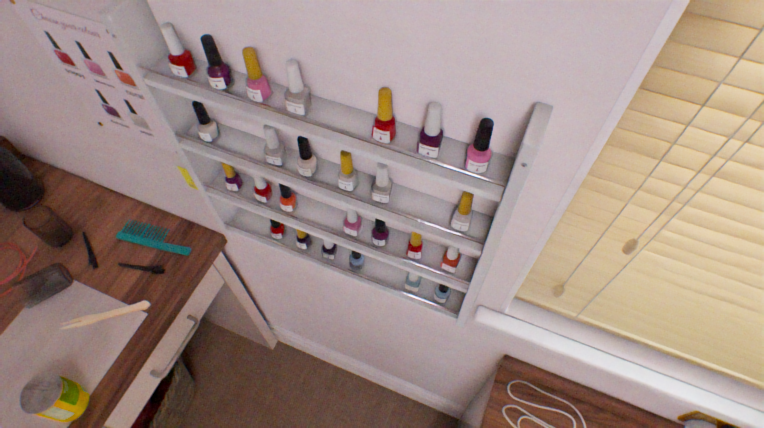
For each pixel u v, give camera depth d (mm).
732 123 478
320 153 736
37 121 1102
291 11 529
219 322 1893
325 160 739
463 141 587
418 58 511
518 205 645
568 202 600
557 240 740
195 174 828
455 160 570
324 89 612
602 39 414
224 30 598
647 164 561
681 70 444
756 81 432
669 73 470
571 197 591
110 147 1051
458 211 647
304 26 539
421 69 522
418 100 562
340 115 608
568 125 503
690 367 875
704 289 696
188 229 1212
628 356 886
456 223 658
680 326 788
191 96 631
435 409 1790
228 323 1833
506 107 517
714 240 608
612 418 1071
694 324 785
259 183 816
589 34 415
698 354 847
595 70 440
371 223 836
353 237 820
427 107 565
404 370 1585
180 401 1662
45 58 842
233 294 1429
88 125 1003
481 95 518
